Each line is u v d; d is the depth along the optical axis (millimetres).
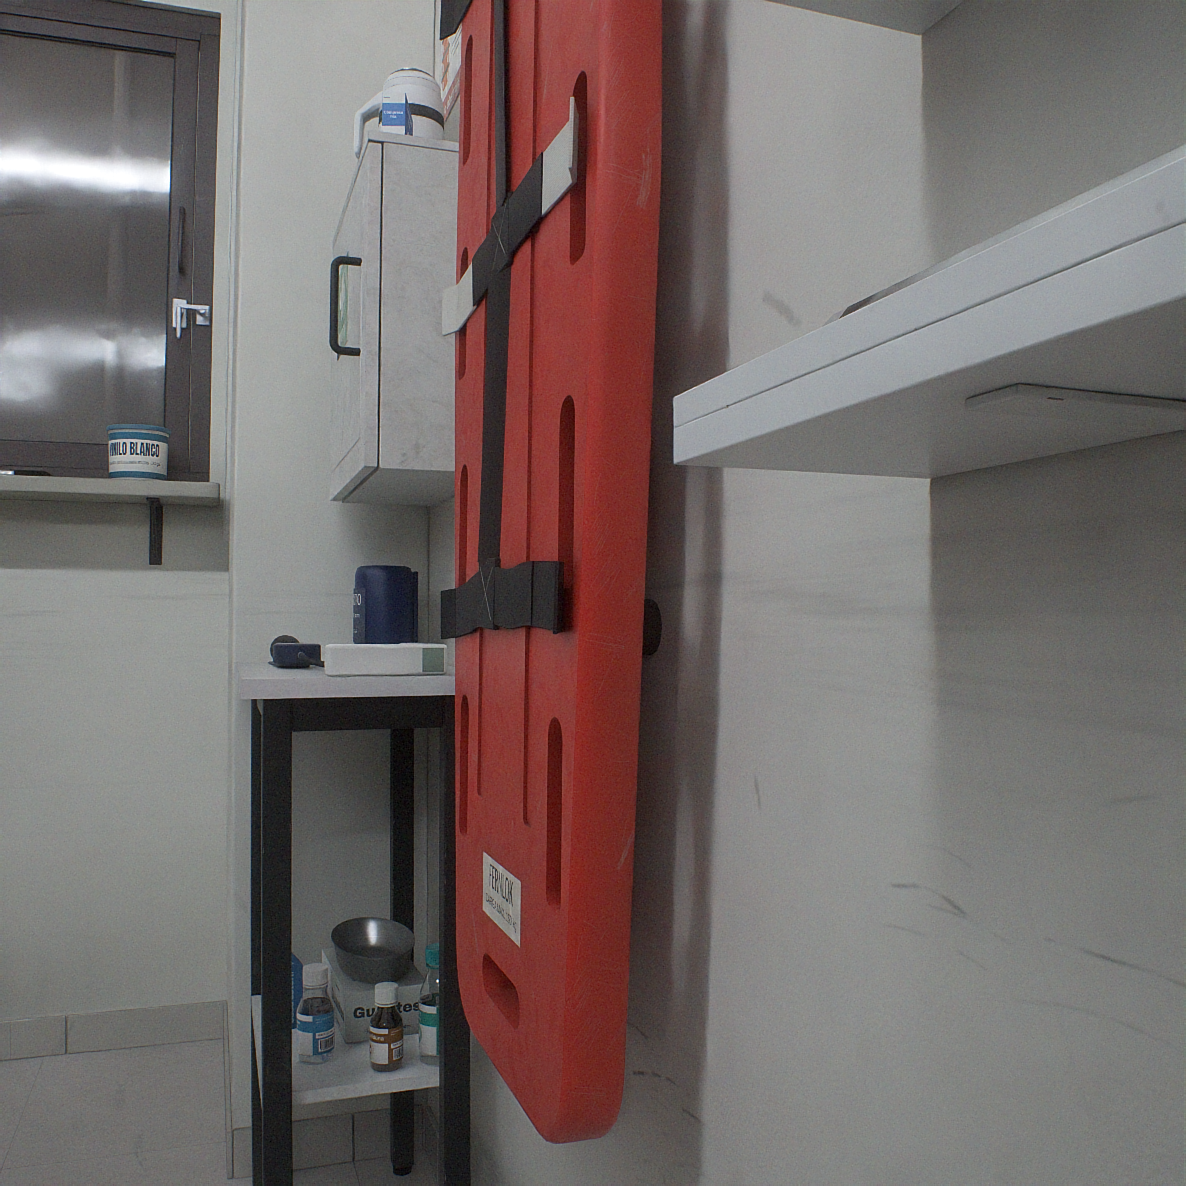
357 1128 1642
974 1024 477
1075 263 248
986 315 278
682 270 792
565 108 754
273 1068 1179
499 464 899
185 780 2122
